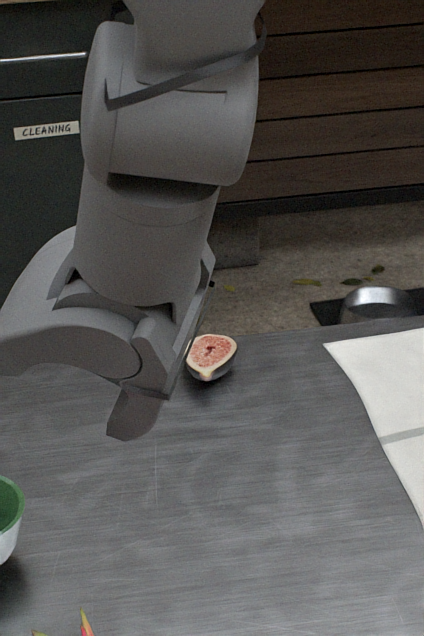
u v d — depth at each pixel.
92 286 0.654
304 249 3.262
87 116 0.554
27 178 2.283
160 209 0.591
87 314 0.667
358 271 3.154
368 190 3.078
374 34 2.886
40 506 0.967
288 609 0.864
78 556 0.917
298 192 3.053
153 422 0.718
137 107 0.547
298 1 2.820
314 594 0.876
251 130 0.557
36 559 0.916
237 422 1.053
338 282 3.110
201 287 0.725
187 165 0.565
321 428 1.042
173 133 0.553
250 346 1.153
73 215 2.332
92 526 0.945
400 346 1.143
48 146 2.259
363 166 3.045
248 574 0.895
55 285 0.706
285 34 2.866
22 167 2.271
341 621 0.853
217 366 1.085
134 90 0.546
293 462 1.004
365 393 1.081
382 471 0.990
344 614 0.859
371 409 1.061
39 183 2.291
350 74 2.923
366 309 2.973
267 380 1.104
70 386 1.106
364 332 1.167
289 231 3.352
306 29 2.854
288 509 0.955
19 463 1.014
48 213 2.323
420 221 3.377
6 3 2.103
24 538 0.936
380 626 0.848
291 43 2.867
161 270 0.631
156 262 0.624
